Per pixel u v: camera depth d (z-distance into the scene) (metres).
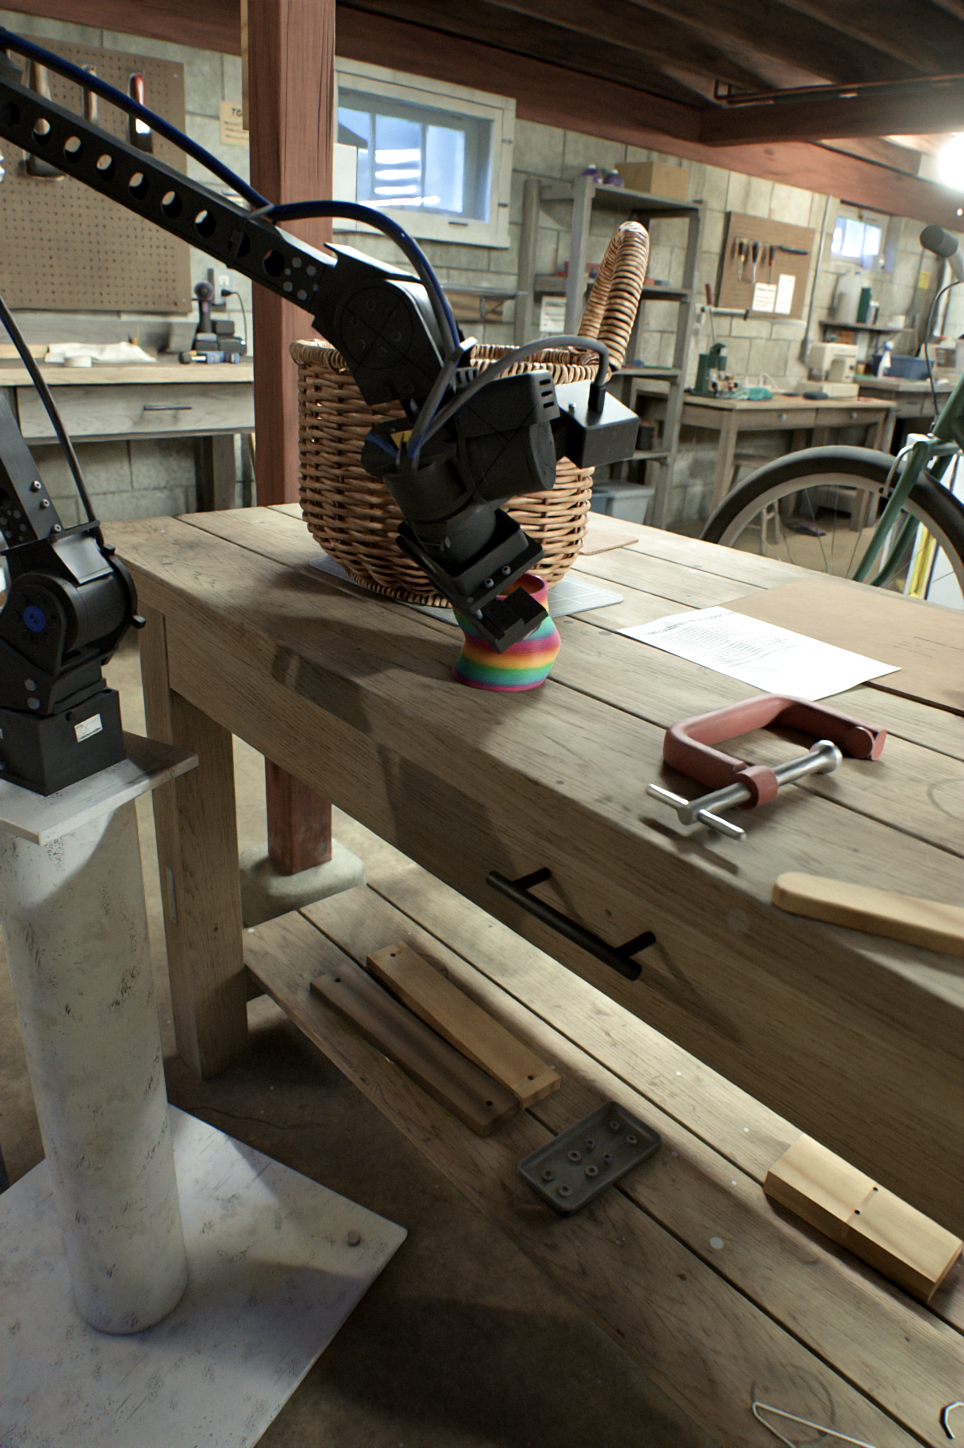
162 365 2.674
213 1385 1.017
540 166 4.047
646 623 0.940
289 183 1.320
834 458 1.699
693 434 5.343
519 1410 1.026
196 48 3.003
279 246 0.601
